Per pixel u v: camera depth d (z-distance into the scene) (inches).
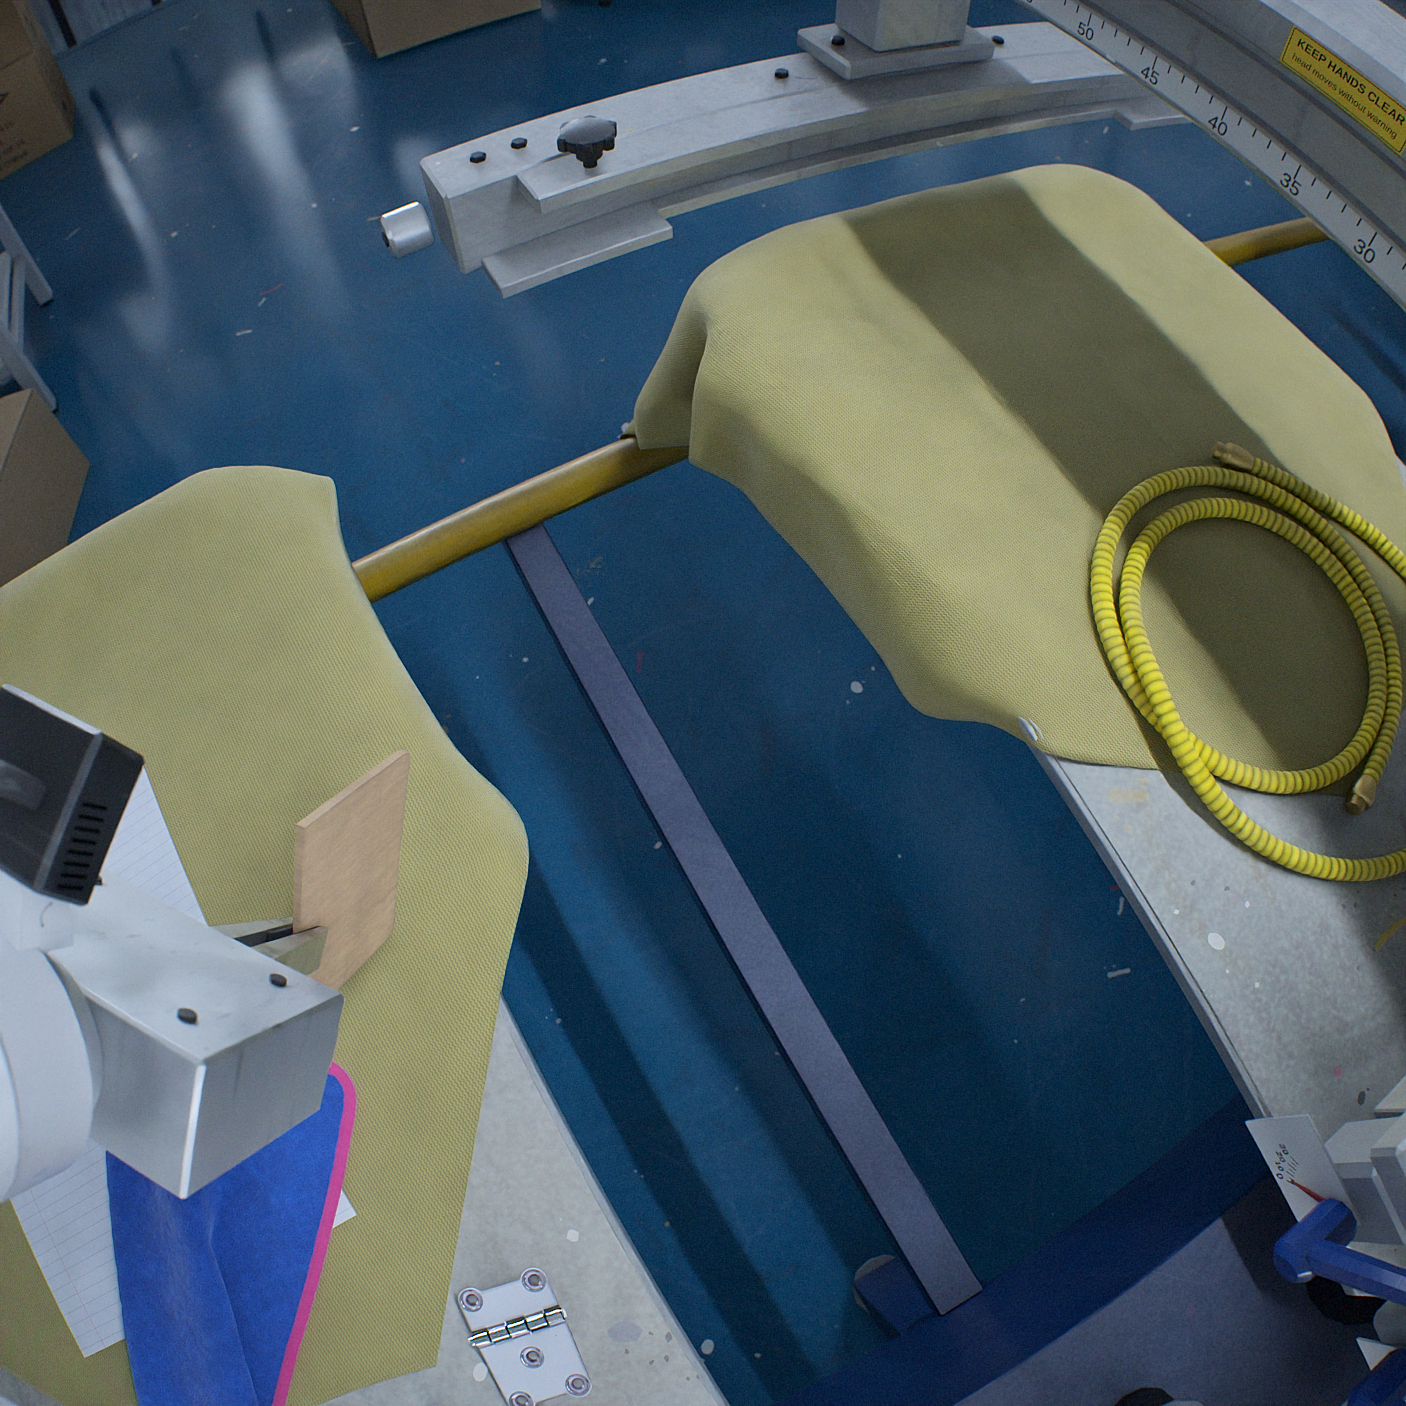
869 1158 26.16
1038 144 83.86
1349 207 12.59
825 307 25.57
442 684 58.59
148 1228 15.74
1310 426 24.41
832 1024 50.31
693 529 63.03
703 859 29.94
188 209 81.64
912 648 22.27
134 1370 14.26
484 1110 17.31
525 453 65.84
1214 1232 18.69
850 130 25.30
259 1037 9.23
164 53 101.48
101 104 96.27
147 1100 8.19
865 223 26.76
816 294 25.73
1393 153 11.17
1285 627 21.52
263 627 21.56
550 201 21.33
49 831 7.31
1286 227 42.15
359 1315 15.48
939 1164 47.03
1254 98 13.19
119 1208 15.83
